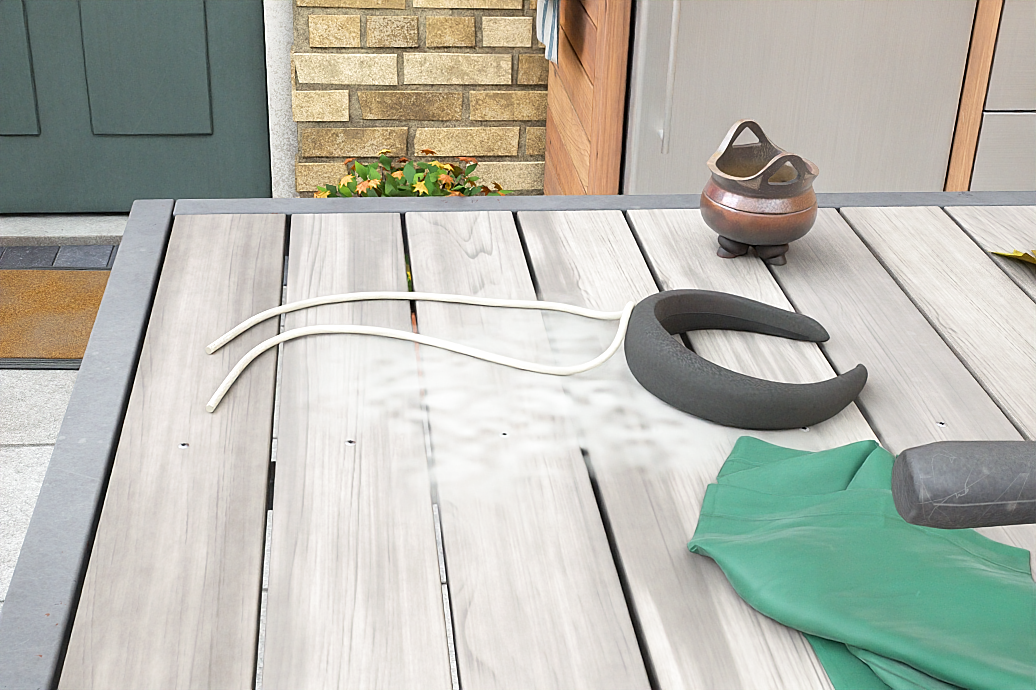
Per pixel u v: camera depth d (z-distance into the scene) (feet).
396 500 2.667
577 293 3.496
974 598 2.378
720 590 2.457
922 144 7.794
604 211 3.974
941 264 3.727
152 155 9.756
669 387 2.952
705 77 7.478
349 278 3.526
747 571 2.399
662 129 7.581
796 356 3.237
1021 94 7.853
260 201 3.947
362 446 2.832
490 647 2.300
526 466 2.786
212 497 2.652
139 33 9.357
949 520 1.404
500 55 9.426
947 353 3.280
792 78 7.536
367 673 2.236
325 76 9.359
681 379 2.925
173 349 3.162
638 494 2.714
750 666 2.283
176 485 2.684
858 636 2.254
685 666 2.278
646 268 3.642
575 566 2.502
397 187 7.786
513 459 2.807
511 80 9.522
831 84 7.577
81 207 9.863
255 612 2.360
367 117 9.516
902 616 2.321
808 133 7.687
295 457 2.788
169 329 3.247
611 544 2.624
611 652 2.300
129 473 2.714
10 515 6.840
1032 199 4.170
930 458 1.404
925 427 2.977
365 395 3.013
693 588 2.460
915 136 7.768
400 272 3.568
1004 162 8.027
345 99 9.434
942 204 4.112
